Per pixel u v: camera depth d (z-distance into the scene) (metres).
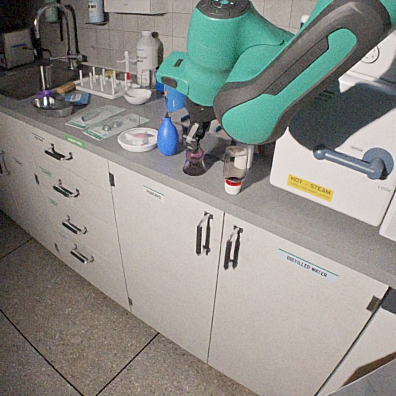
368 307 0.660
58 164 1.172
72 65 1.639
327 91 0.547
